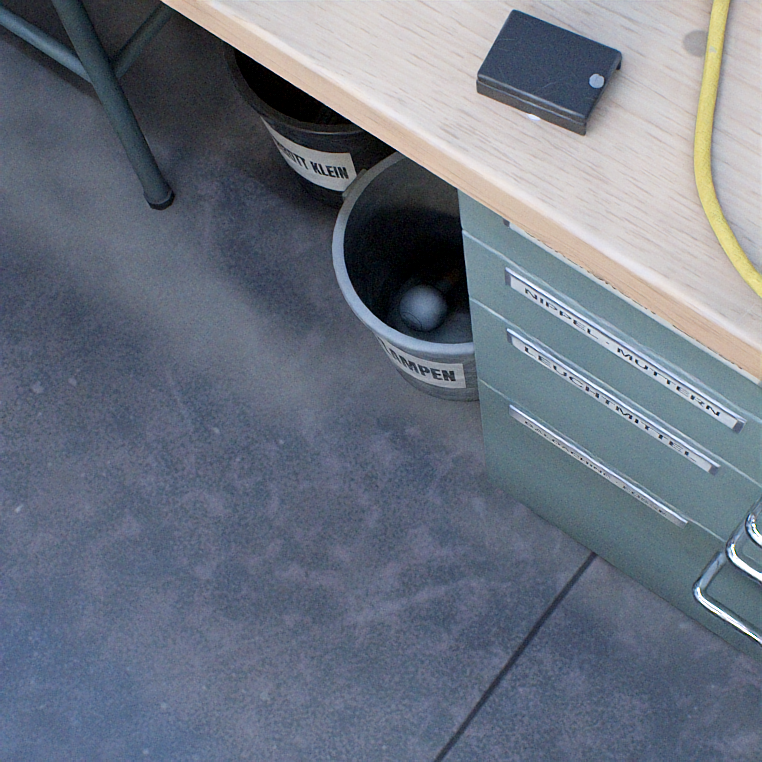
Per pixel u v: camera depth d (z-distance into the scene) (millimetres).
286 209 1639
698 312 660
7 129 1679
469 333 1565
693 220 667
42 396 1607
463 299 1574
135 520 1571
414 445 1572
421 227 1520
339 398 1588
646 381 846
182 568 1557
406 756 1502
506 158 678
